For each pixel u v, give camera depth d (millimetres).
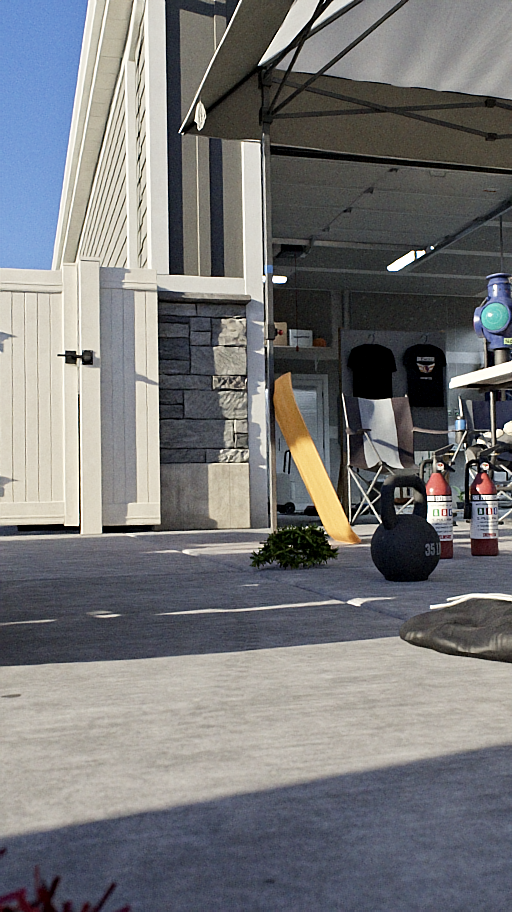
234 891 477
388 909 453
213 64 3735
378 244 9659
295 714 862
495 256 12131
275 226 8862
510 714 846
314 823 574
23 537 5301
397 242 9605
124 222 7579
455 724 813
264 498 6083
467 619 1197
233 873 500
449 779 657
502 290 3875
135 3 6100
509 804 602
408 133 4631
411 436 6273
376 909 453
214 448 6009
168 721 844
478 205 8337
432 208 8399
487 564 2633
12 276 5602
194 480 5923
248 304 6125
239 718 850
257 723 830
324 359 13883
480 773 669
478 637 1134
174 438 5925
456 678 1016
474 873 493
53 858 525
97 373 5666
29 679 1056
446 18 4096
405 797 620
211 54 6173
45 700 943
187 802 618
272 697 937
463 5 4044
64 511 5615
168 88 6082
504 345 3852
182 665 1127
